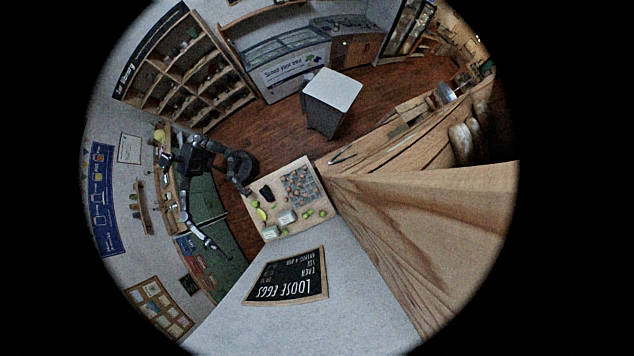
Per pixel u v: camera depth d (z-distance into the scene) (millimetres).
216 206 1630
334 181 347
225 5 435
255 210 951
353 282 252
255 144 1882
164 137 1149
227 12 537
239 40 1003
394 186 69
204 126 1919
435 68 1548
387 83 1714
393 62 1685
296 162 952
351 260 363
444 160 173
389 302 120
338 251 463
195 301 560
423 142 189
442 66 1498
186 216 632
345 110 872
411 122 654
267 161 1823
